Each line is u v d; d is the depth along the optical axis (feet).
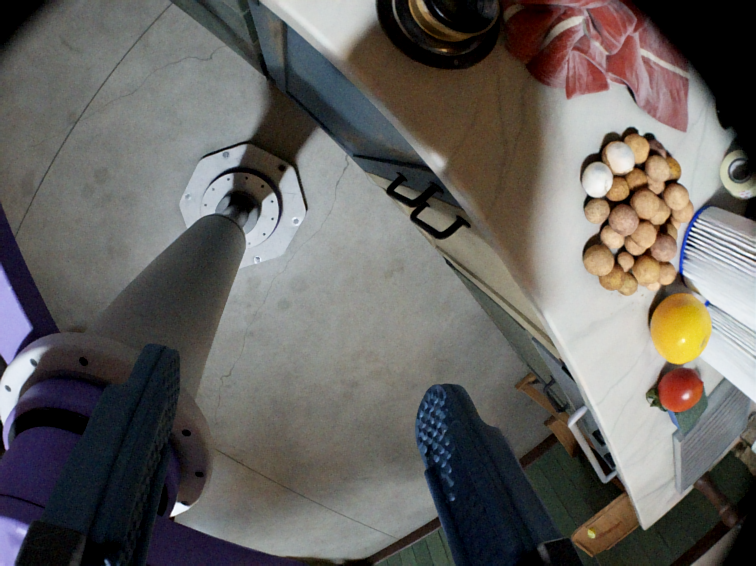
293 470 5.369
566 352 1.081
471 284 3.153
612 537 3.527
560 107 0.701
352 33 0.599
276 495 5.629
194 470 0.744
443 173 0.784
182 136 3.064
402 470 5.673
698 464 1.725
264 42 1.411
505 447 0.336
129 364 0.613
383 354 4.543
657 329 0.970
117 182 3.162
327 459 5.329
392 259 3.963
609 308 1.013
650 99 0.655
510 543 0.243
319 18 0.576
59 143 2.824
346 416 4.956
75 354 0.577
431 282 4.149
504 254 0.897
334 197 3.569
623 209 0.745
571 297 0.973
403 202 1.534
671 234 0.805
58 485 0.188
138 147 3.034
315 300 4.091
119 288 3.708
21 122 2.595
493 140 0.738
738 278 0.704
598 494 4.531
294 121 3.152
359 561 7.095
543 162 0.771
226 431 4.854
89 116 2.768
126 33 2.425
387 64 0.639
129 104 2.803
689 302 0.879
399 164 1.674
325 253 3.846
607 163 0.731
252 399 4.639
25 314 0.598
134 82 2.703
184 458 0.720
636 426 1.380
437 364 4.722
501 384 5.057
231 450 5.036
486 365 4.844
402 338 4.465
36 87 2.457
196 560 0.552
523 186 0.799
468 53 0.596
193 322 1.051
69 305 3.697
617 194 0.758
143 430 0.256
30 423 0.545
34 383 0.589
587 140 0.745
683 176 0.803
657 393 1.223
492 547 0.268
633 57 0.528
